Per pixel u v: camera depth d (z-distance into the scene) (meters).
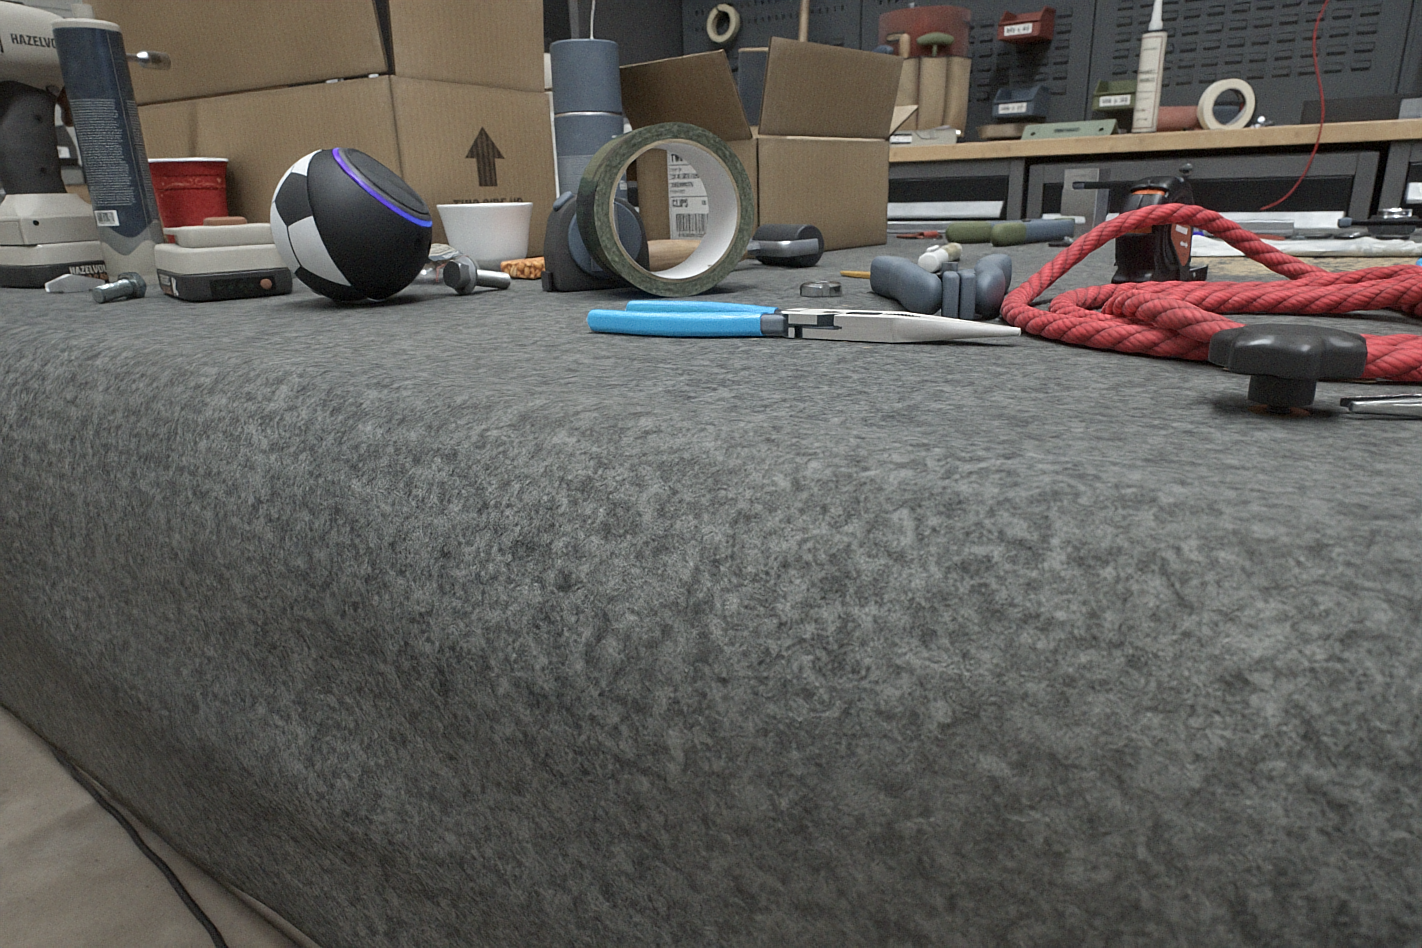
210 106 0.917
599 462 0.256
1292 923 0.154
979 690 0.183
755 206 0.849
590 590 0.240
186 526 0.360
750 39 2.896
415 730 0.303
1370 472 0.207
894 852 0.196
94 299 0.647
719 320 0.414
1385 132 1.645
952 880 0.189
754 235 0.793
